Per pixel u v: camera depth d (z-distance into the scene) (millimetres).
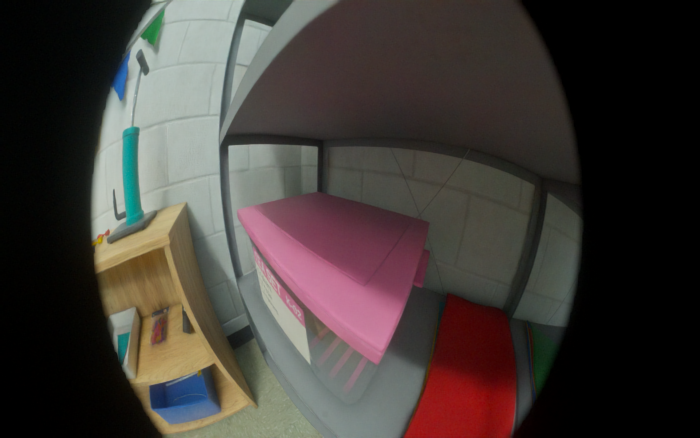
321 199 453
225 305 531
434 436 64
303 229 255
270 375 505
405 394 162
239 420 241
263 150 612
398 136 389
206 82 316
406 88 127
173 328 207
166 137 237
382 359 238
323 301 125
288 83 135
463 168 312
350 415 144
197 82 283
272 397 407
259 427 256
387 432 108
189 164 348
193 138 341
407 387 173
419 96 135
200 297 305
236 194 544
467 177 307
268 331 279
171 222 184
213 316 406
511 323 154
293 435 274
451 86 89
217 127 416
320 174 660
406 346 255
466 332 215
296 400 362
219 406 210
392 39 65
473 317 225
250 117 228
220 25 250
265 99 166
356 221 300
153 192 221
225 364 272
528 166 115
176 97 226
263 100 168
